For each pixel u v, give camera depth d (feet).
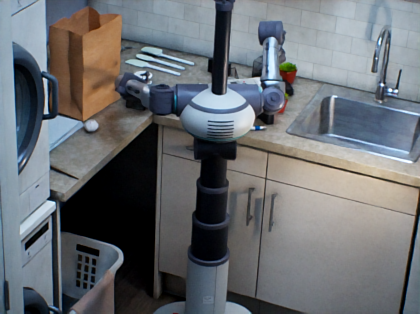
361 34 13.963
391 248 12.982
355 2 13.801
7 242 8.887
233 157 11.709
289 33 14.365
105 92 13.322
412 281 13.063
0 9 7.970
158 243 14.393
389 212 12.773
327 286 13.605
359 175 12.713
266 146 12.892
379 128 14.009
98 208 16.897
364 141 14.159
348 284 13.464
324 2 13.971
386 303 13.363
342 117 14.156
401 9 13.598
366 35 13.941
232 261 14.031
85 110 13.019
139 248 15.951
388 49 13.643
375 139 14.090
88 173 11.970
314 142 12.886
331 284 13.567
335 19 14.014
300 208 13.248
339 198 12.962
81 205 16.802
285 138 12.938
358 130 14.136
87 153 12.330
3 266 8.918
